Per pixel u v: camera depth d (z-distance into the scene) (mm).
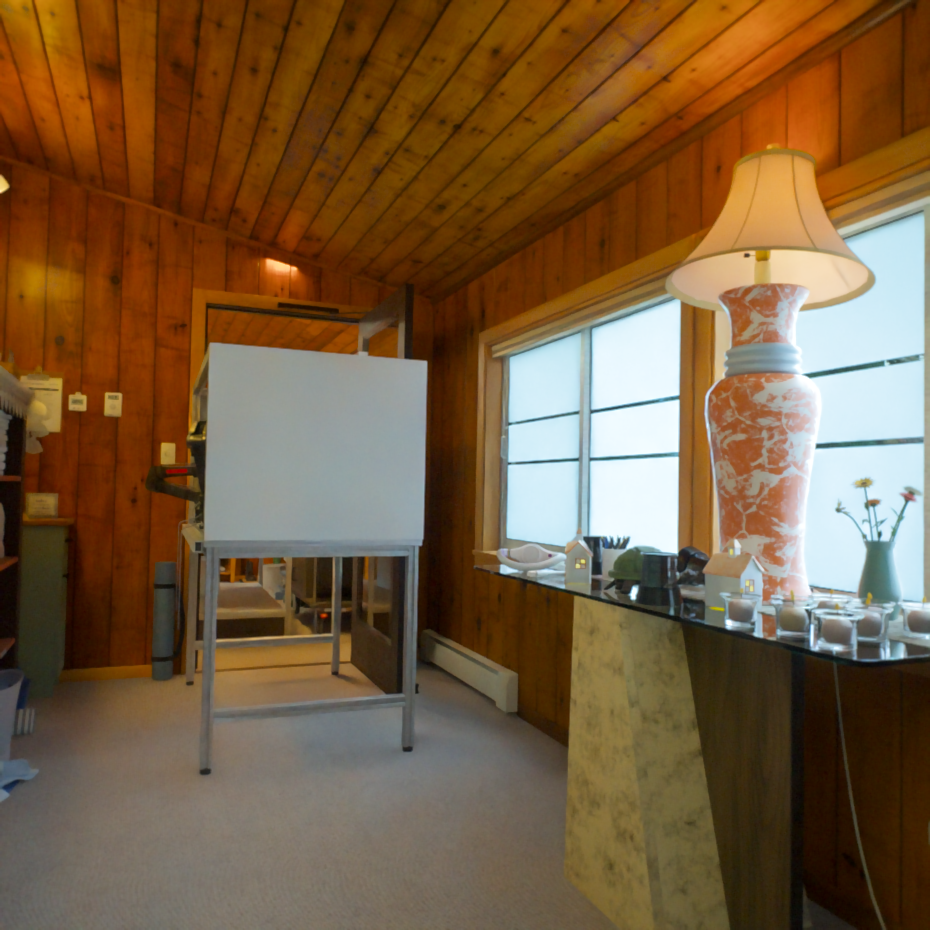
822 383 2176
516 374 3924
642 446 2962
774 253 2125
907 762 1746
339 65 2547
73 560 4012
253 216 4025
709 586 1817
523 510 3805
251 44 2532
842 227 1986
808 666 2015
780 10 1928
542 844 2249
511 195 3201
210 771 2754
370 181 3342
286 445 2853
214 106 2981
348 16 2293
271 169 3426
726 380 1925
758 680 1712
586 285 3078
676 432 2773
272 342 6949
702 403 2412
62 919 1813
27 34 2751
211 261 4303
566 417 3439
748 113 2282
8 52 2901
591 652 2002
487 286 4034
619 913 1825
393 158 3096
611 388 3174
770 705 1677
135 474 4132
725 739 1803
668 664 1913
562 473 3457
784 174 1897
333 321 4618
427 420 4767
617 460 3118
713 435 1954
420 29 2282
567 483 3413
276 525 2834
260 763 2864
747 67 2155
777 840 1648
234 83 2788
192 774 2741
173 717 3412
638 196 2791
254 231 4241
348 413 2943
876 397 2013
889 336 1982
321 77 2637
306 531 2874
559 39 2202
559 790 2661
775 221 1831
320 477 2898
